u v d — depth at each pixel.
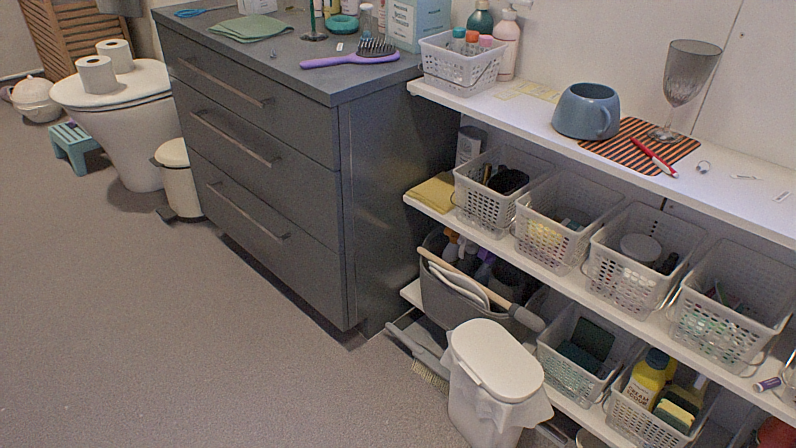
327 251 1.341
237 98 1.344
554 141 0.981
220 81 1.284
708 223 1.066
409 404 1.415
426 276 1.390
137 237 1.949
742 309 1.024
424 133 1.334
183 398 1.410
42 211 2.061
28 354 1.511
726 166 0.924
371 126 1.182
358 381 1.469
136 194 2.173
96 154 2.423
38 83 2.582
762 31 0.872
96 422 1.347
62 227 1.984
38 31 2.760
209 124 1.437
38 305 1.664
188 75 1.498
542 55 1.173
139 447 1.297
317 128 1.138
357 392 1.440
